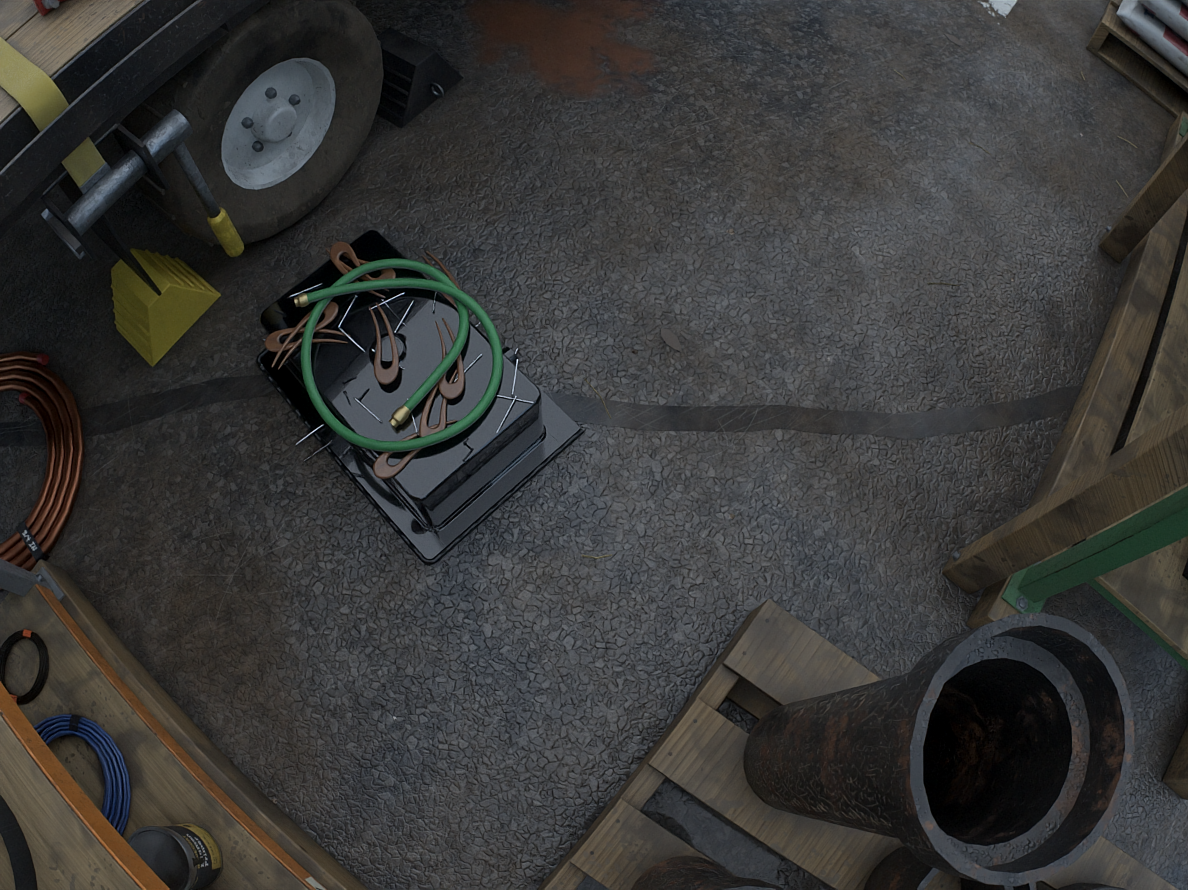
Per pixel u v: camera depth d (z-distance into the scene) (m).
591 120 1.687
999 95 1.772
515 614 1.312
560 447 1.408
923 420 1.439
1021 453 1.418
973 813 0.648
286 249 1.566
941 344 1.499
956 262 1.572
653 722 1.250
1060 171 1.686
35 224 1.611
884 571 1.338
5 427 1.421
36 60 0.817
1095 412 1.353
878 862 1.049
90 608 1.266
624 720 1.251
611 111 1.698
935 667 0.534
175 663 1.267
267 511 1.369
